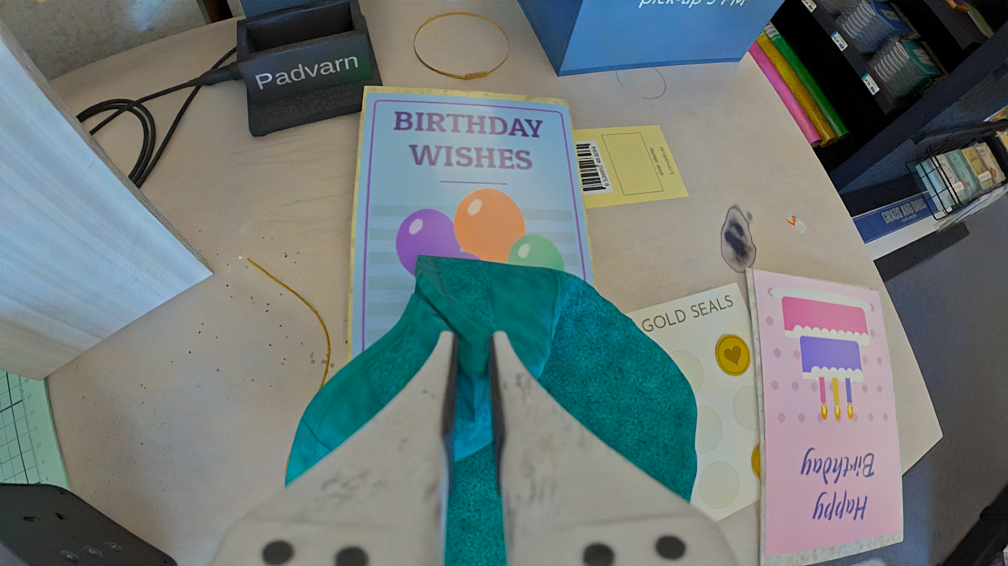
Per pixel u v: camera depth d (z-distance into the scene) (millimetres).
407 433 80
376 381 147
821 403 263
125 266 183
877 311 298
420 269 184
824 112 1455
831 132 1397
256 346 229
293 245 251
